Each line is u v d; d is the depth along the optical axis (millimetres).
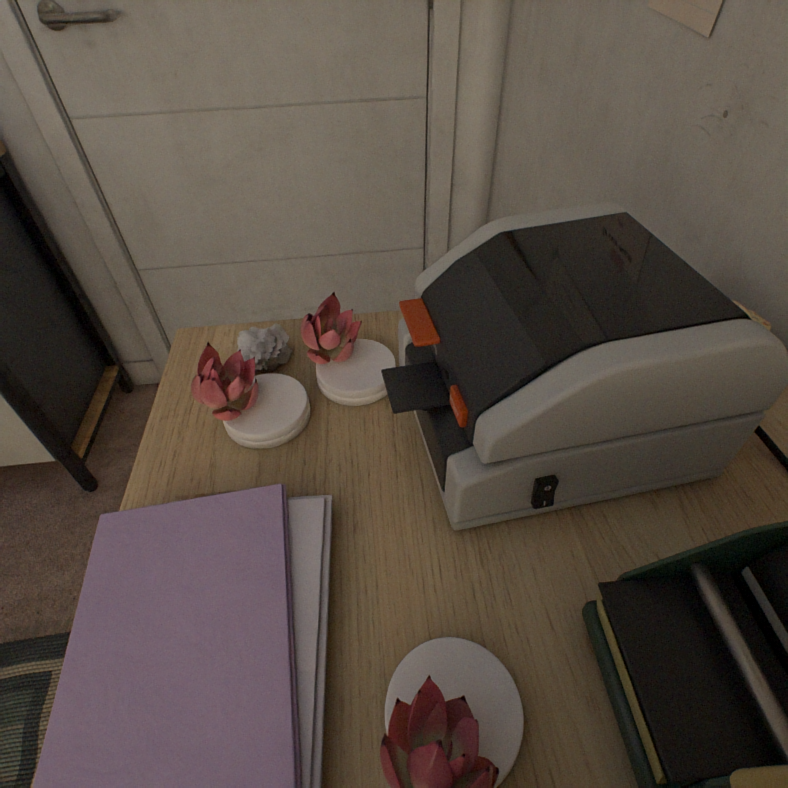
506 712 256
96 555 315
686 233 591
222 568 307
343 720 270
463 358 315
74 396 1423
